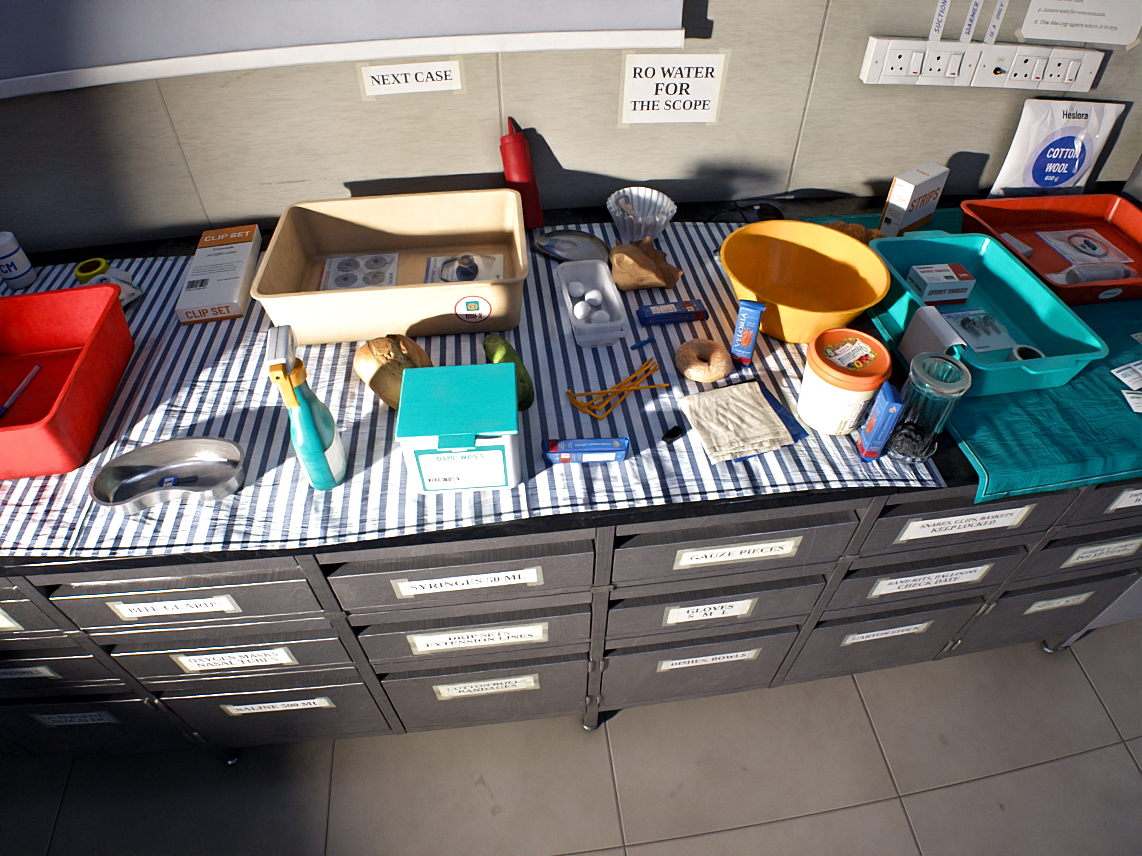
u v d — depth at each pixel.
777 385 1.000
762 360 1.040
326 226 1.197
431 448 0.788
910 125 1.330
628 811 1.332
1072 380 1.017
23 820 1.266
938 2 1.147
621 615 1.072
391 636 1.030
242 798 1.331
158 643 1.000
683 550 0.954
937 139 1.359
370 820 1.312
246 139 1.189
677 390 0.991
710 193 1.395
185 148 1.183
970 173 1.426
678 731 1.448
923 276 1.119
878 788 1.354
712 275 1.203
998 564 1.139
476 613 1.009
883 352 0.884
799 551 1.001
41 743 1.209
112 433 0.921
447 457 0.802
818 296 1.151
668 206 1.272
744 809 1.332
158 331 1.085
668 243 1.278
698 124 1.283
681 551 0.955
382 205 1.185
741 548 0.971
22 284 1.172
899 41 1.174
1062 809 1.303
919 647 1.367
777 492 0.860
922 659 1.427
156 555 0.783
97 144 1.149
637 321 1.106
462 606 0.989
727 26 1.156
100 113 1.112
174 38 0.998
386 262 1.217
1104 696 1.474
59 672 1.007
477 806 1.337
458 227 1.228
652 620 1.099
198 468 0.873
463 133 1.240
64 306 0.996
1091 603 1.359
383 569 0.905
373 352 0.928
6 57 0.968
